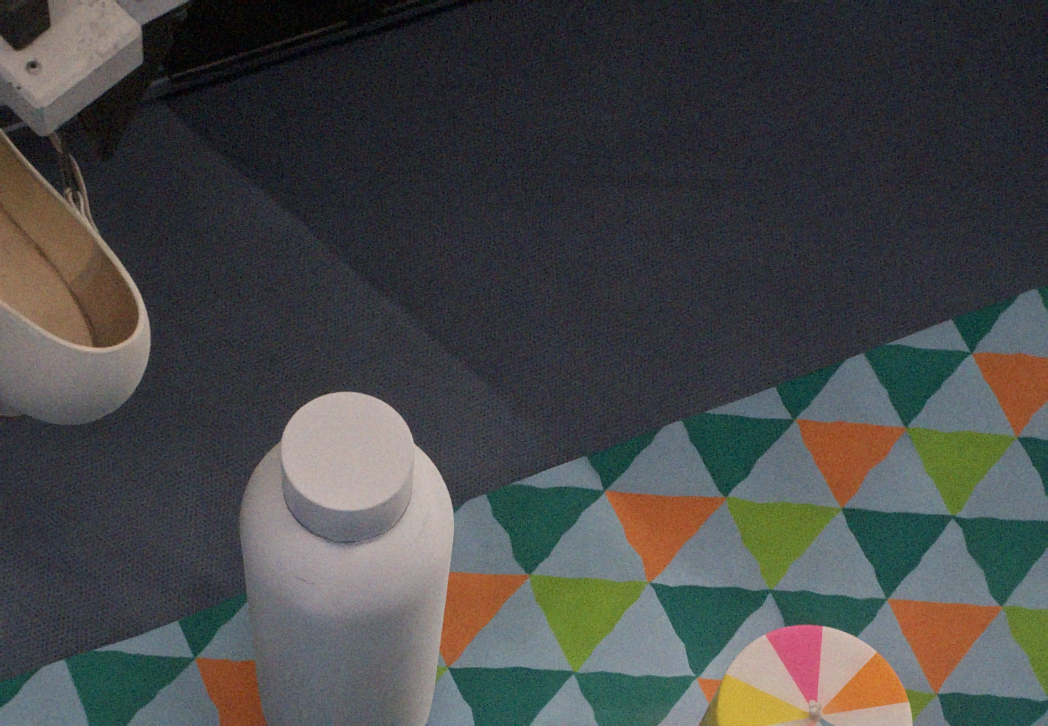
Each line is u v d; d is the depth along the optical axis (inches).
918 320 35.02
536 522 32.66
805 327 34.70
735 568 32.72
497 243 34.61
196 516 32.06
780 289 34.93
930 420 34.26
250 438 32.68
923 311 35.10
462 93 35.69
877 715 25.63
